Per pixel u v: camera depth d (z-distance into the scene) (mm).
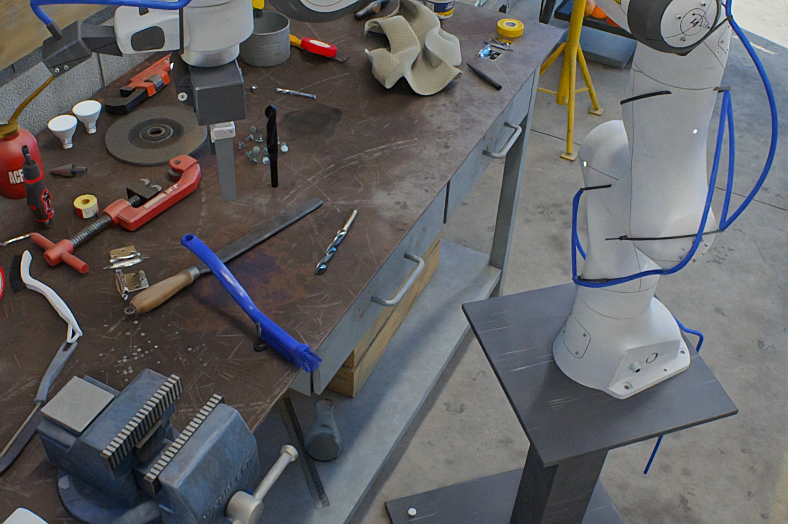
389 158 1488
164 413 929
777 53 3774
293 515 1727
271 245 1308
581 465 1516
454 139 1541
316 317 1201
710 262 2670
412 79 1664
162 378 914
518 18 1915
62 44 773
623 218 1125
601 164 1167
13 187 1347
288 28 1692
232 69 820
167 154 1458
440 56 1723
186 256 1281
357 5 731
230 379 1111
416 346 2087
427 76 1685
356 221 1359
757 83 3549
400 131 1552
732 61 3681
